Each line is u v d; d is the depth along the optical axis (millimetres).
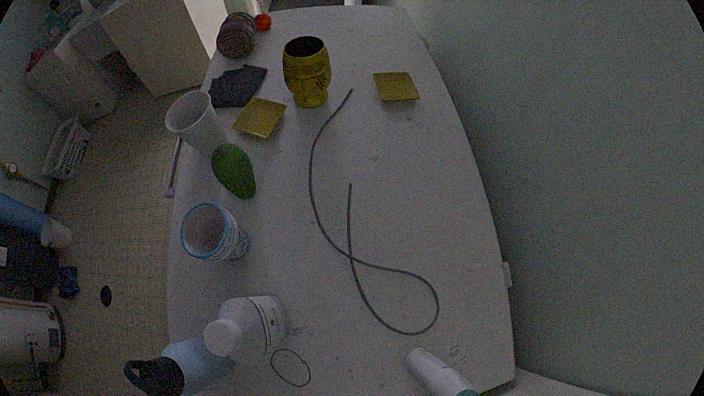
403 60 527
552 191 318
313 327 324
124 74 1596
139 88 1590
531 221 376
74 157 1353
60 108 1127
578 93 231
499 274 357
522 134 376
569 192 281
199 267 345
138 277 1093
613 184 198
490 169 498
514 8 298
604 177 212
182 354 202
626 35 121
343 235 374
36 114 908
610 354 168
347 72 502
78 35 812
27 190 885
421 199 400
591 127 222
